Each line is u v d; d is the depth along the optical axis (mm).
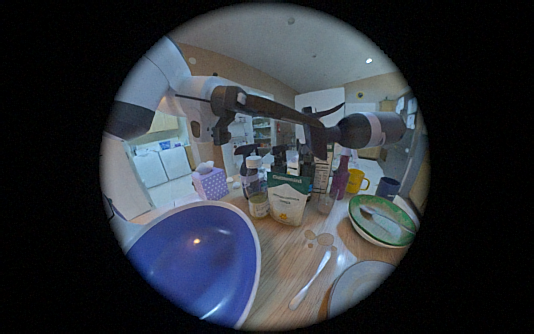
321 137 153
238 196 439
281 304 105
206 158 1640
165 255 153
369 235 159
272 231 264
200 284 127
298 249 205
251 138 2208
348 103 3064
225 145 1624
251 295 75
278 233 256
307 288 124
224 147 1612
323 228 249
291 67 2040
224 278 144
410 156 826
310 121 135
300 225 273
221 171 416
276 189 266
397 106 1099
